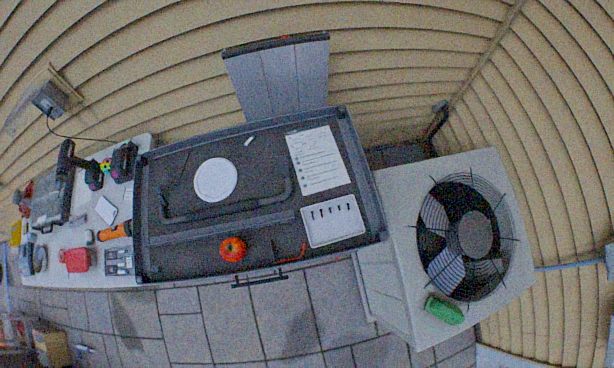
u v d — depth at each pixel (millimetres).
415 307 606
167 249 597
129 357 1100
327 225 609
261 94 713
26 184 759
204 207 636
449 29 631
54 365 758
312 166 667
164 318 1222
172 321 1218
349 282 1294
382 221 585
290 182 629
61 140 650
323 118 721
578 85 348
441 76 905
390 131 1360
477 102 937
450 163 757
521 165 741
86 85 513
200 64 641
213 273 576
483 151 771
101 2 300
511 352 749
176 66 618
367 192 638
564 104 441
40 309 1127
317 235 601
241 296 1281
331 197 636
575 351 316
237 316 1240
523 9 435
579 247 432
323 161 672
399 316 717
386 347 1149
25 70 297
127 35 439
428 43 707
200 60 629
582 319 339
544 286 614
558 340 444
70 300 1208
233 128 680
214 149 697
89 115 629
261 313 1246
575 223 460
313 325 1217
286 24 579
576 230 454
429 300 579
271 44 549
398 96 1016
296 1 506
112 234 627
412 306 608
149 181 670
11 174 604
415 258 656
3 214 848
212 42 573
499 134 849
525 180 728
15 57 226
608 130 260
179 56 578
